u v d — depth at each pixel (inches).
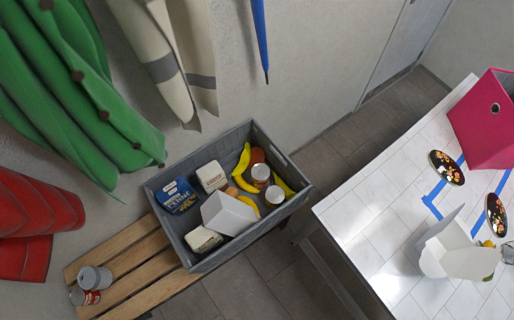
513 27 43.02
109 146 14.46
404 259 22.71
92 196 25.99
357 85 53.45
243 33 22.55
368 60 46.32
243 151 38.39
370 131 64.64
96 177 14.95
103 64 15.35
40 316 26.34
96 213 28.84
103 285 28.76
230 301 45.31
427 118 31.80
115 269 31.97
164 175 31.07
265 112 37.42
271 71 30.27
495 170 27.28
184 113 19.15
